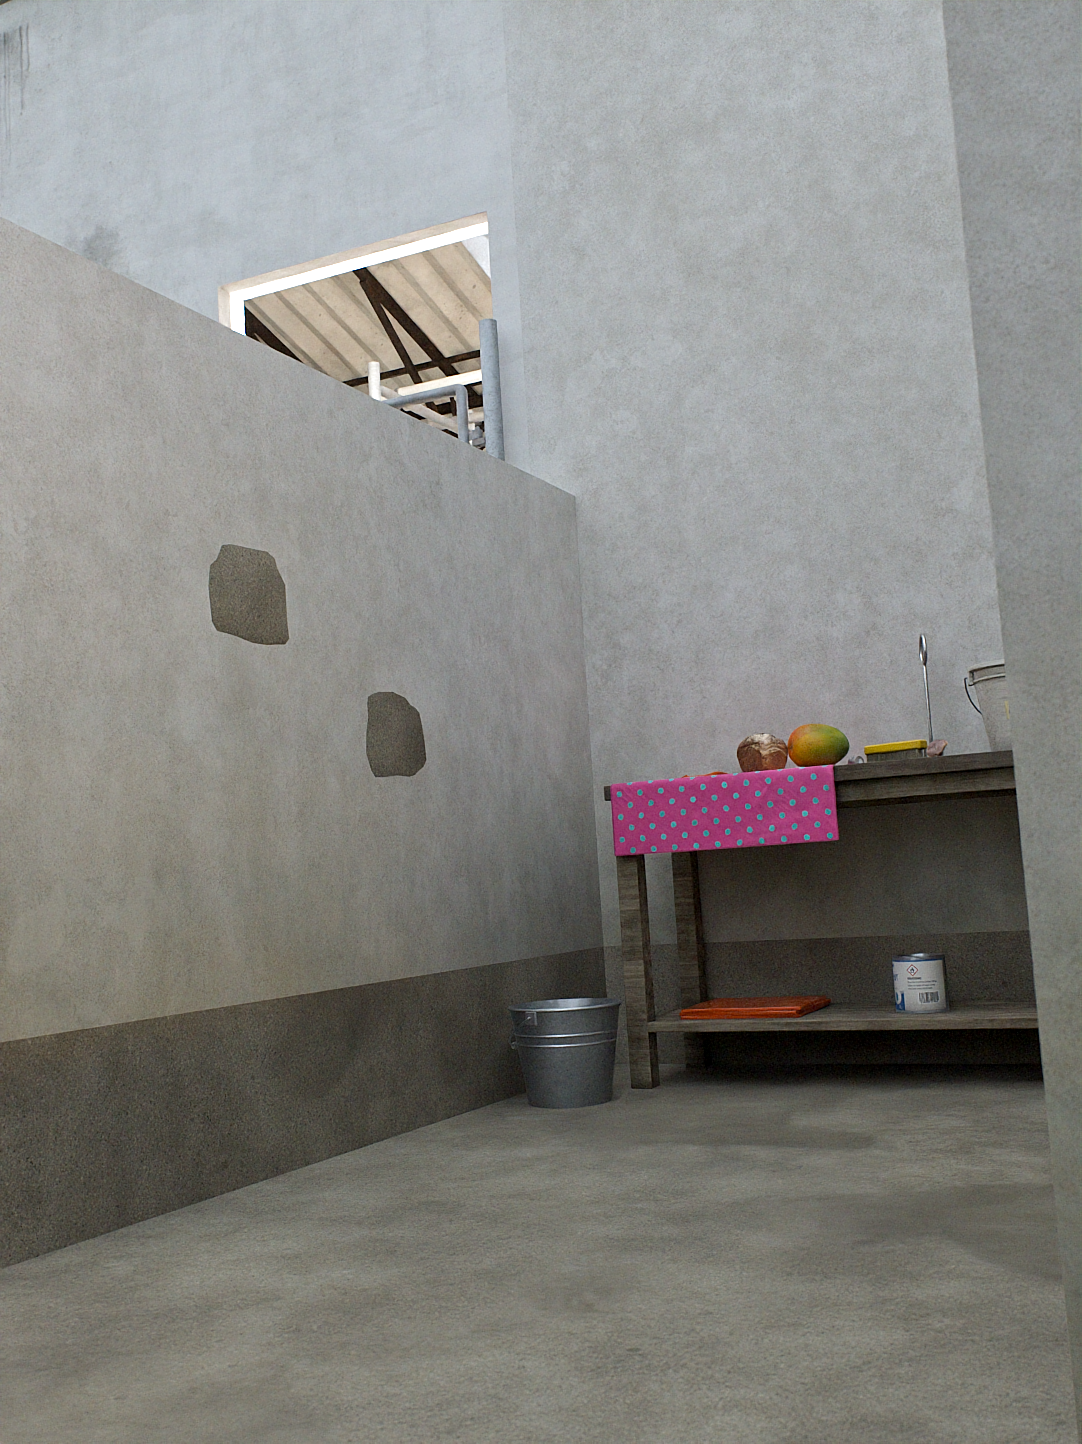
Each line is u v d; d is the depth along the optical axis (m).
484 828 3.954
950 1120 3.196
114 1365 1.832
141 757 2.782
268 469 3.240
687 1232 2.337
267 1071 3.023
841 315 4.373
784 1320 1.852
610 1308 1.949
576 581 4.658
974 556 4.153
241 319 5.527
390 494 3.694
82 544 2.699
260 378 3.248
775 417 4.440
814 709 4.323
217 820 2.962
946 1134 3.037
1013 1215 2.322
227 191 5.428
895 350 4.294
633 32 4.743
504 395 4.855
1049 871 1.395
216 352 3.116
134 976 2.705
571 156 4.809
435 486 3.905
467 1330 1.889
